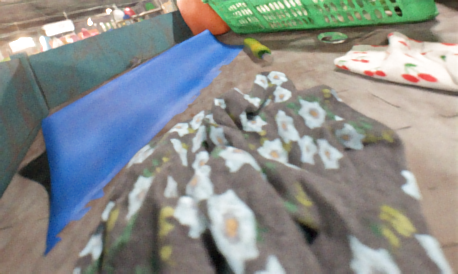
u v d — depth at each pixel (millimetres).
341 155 133
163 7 6918
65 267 142
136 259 113
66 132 288
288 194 122
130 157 237
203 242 109
